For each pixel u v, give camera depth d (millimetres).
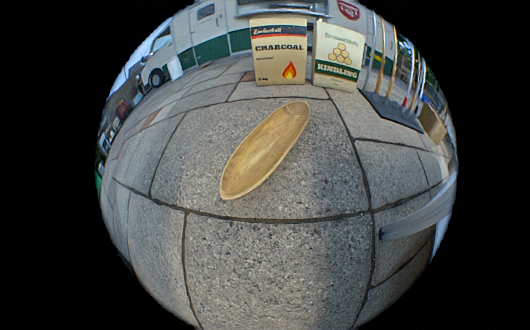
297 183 380
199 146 479
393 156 416
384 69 1591
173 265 218
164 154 476
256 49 501
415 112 548
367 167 396
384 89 915
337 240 283
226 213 338
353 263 234
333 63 543
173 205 347
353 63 495
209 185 385
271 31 398
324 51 486
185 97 822
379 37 806
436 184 282
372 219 300
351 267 228
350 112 567
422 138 501
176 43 1034
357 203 332
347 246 268
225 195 318
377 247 242
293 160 422
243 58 1440
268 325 121
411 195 308
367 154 426
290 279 234
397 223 192
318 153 433
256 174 378
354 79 594
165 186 383
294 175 394
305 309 164
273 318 146
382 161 405
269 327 113
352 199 341
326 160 418
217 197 364
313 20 1063
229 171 364
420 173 350
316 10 1207
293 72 648
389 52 1034
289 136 452
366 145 449
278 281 232
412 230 125
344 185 367
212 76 1036
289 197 359
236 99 656
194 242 282
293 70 635
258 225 320
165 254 235
